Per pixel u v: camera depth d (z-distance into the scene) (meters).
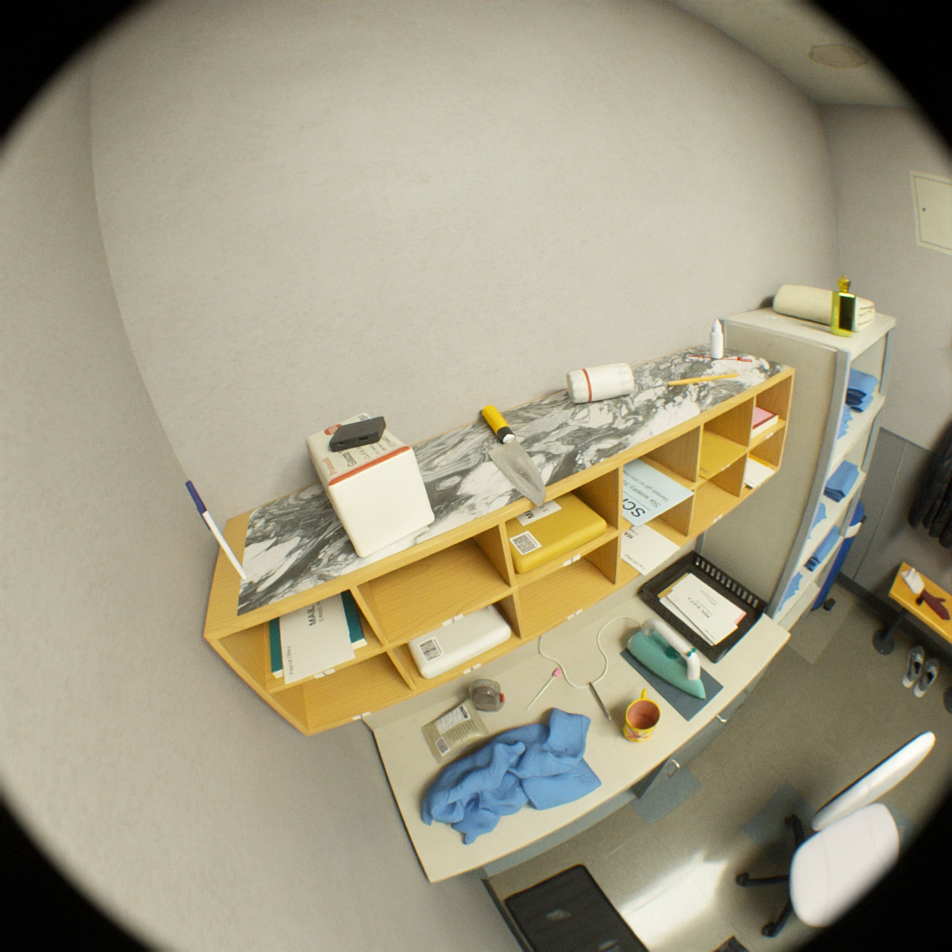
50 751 0.097
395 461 0.421
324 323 0.550
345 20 0.319
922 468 1.033
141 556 0.337
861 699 1.069
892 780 0.355
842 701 1.128
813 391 0.690
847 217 0.984
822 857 0.419
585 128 0.557
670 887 0.786
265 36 0.286
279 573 0.444
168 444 0.501
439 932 0.404
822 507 1.009
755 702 1.375
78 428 0.269
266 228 0.453
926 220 0.577
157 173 0.333
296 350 0.548
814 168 0.865
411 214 0.530
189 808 0.198
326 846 0.364
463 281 0.610
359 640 0.480
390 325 0.593
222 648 0.381
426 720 0.962
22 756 0.069
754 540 1.016
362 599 0.439
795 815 0.786
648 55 0.504
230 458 0.564
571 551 0.569
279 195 0.438
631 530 0.751
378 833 0.552
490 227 0.587
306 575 0.433
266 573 0.448
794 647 1.521
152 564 0.355
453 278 0.601
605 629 1.110
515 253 0.623
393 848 0.560
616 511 0.570
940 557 0.949
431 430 0.696
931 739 0.322
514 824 0.665
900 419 1.116
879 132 0.540
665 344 0.846
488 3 0.368
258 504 0.613
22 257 0.158
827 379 0.642
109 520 0.294
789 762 1.036
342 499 0.402
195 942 0.073
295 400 0.577
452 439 0.669
